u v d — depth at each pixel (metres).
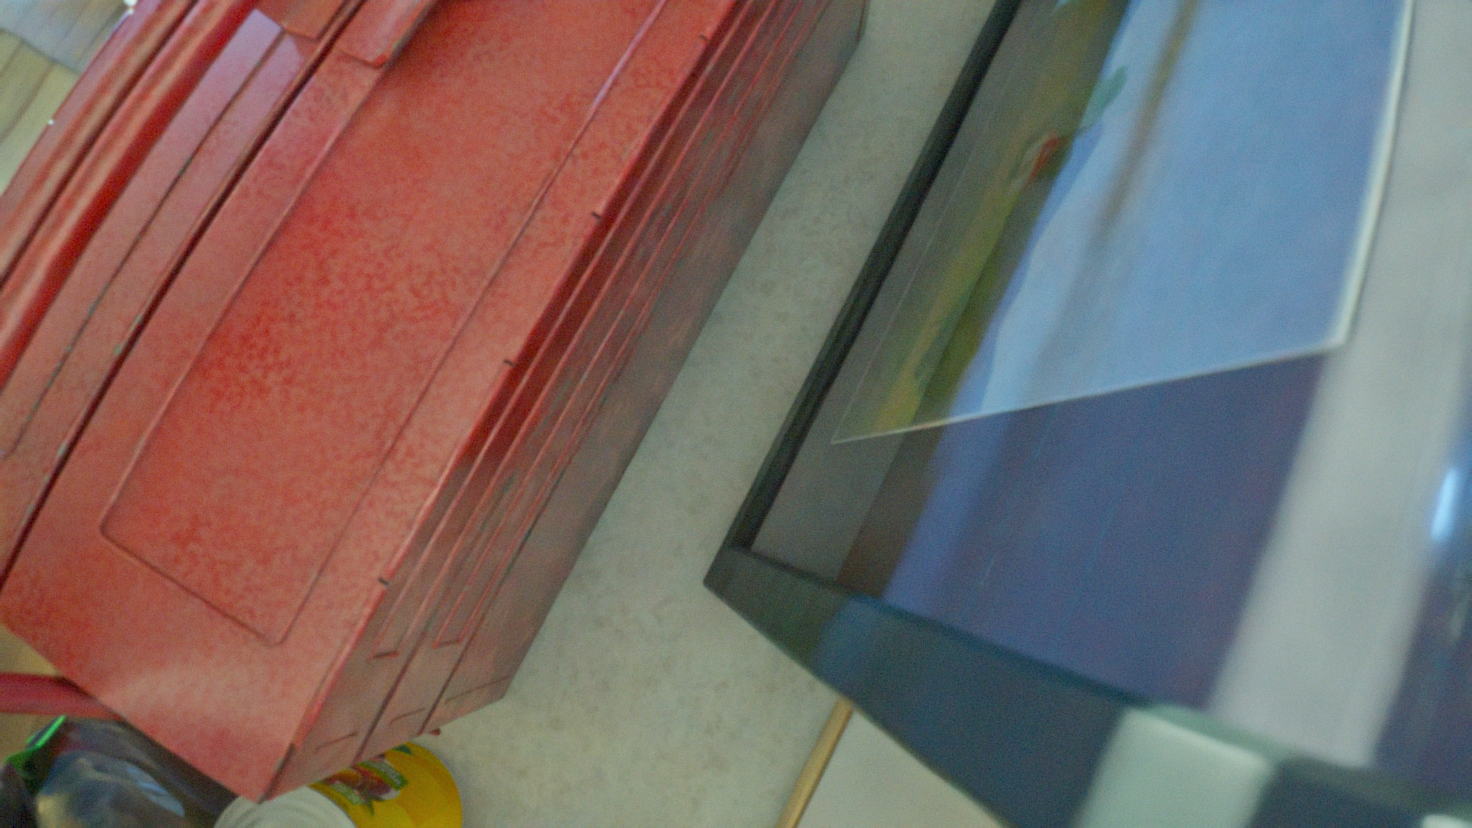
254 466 0.206
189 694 0.194
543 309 0.219
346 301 0.215
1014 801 0.106
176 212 0.219
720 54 0.252
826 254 0.438
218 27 0.178
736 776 0.378
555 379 0.250
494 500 0.252
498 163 0.225
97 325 0.212
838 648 0.193
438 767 0.375
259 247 0.215
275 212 0.218
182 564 0.200
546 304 0.219
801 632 0.223
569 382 0.267
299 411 0.209
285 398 0.209
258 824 0.285
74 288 0.218
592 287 0.246
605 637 0.395
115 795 0.289
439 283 0.218
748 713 0.385
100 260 0.219
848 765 0.334
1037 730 0.110
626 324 0.297
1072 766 0.099
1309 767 0.070
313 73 0.231
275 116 0.225
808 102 0.413
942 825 0.234
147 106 0.171
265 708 0.195
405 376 0.213
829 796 0.335
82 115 0.170
